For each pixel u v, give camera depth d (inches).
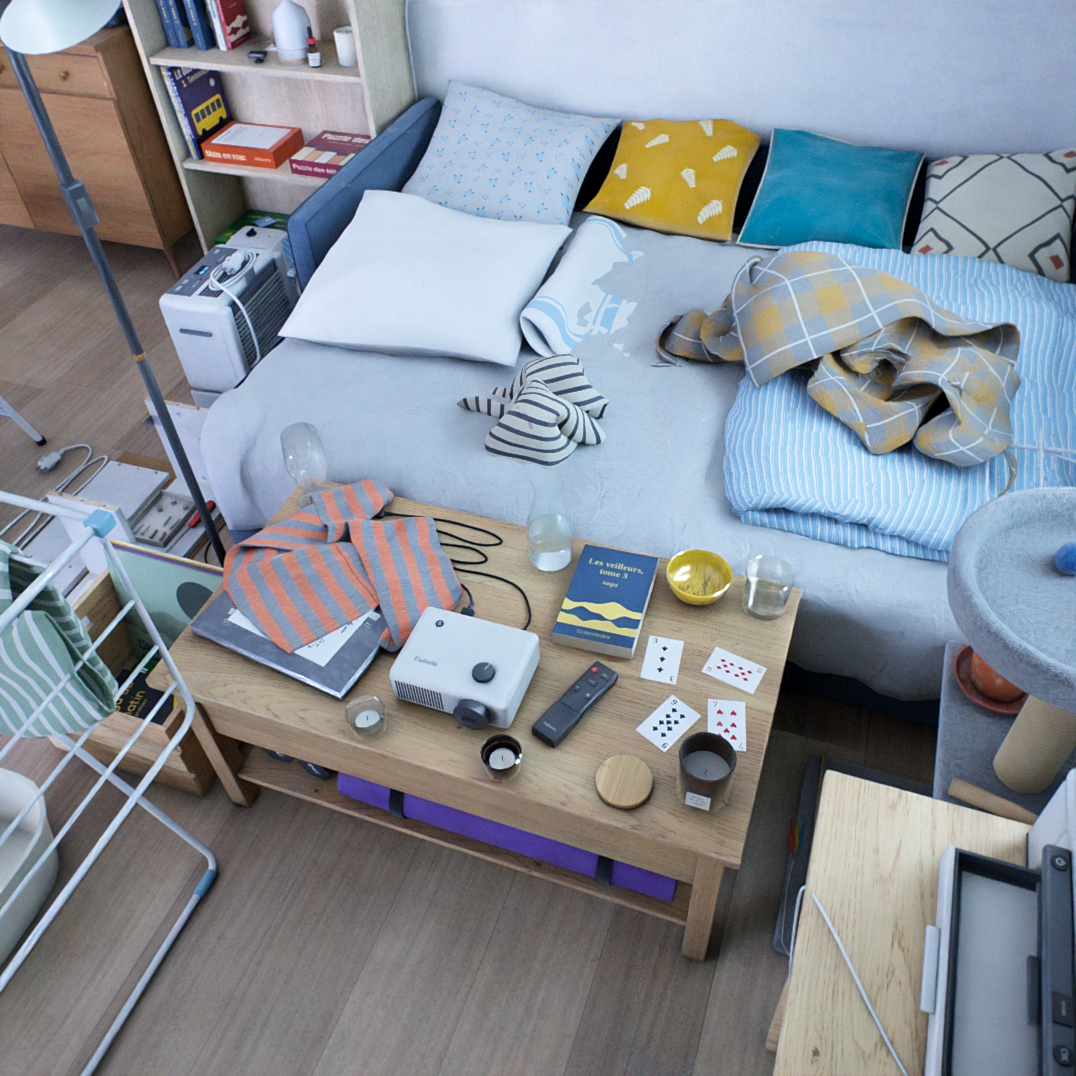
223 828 72.20
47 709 45.51
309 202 93.60
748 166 104.15
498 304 83.64
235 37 111.98
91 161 117.57
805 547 66.38
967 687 56.37
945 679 57.22
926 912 36.58
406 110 109.61
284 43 105.86
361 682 60.45
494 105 105.30
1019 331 73.10
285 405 79.04
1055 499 45.78
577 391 75.04
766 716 57.36
